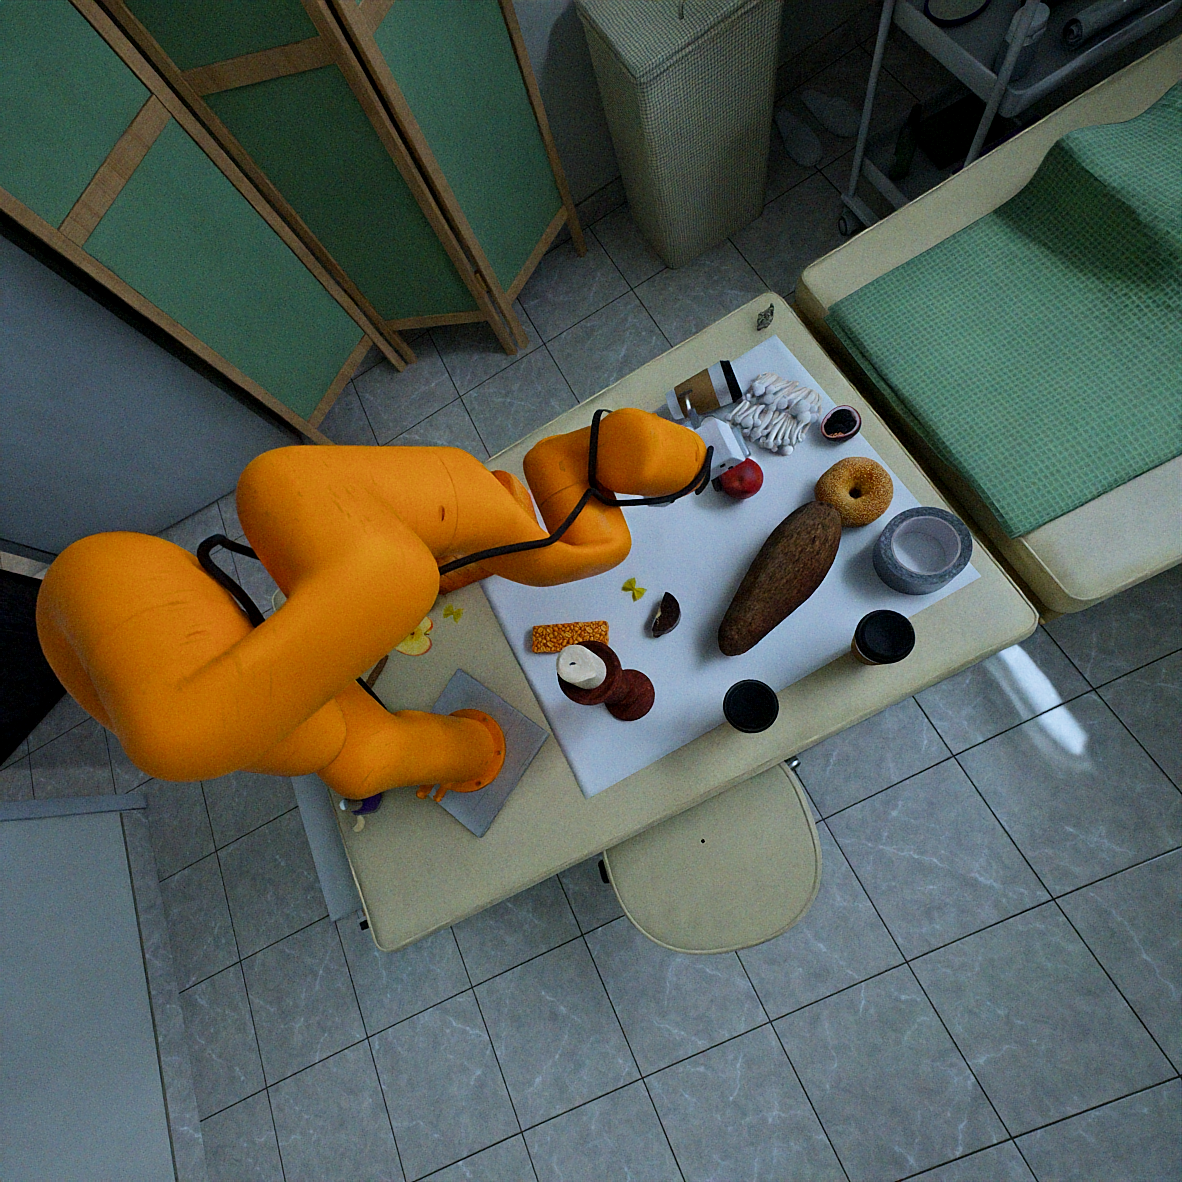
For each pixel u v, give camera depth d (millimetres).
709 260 1786
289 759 474
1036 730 1280
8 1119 1270
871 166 1485
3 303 1324
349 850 900
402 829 880
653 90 1311
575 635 862
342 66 1115
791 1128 1230
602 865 1091
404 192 1365
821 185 1744
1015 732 1289
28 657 1899
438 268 1579
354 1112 1473
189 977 1682
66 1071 1392
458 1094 1418
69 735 2020
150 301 1330
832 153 1759
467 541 435
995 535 790
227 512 2071
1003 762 1282
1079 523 737
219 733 299
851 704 758
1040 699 1291
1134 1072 1116
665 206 1590
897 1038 1218
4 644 1822
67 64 1074
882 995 1242
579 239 1856
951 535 734
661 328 1774
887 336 836
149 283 1313
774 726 776
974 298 815
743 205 1704
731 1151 1248
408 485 379
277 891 1673
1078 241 783
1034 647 1318
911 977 1236
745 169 1599
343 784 572
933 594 760
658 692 825
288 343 1634
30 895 1495
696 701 808
